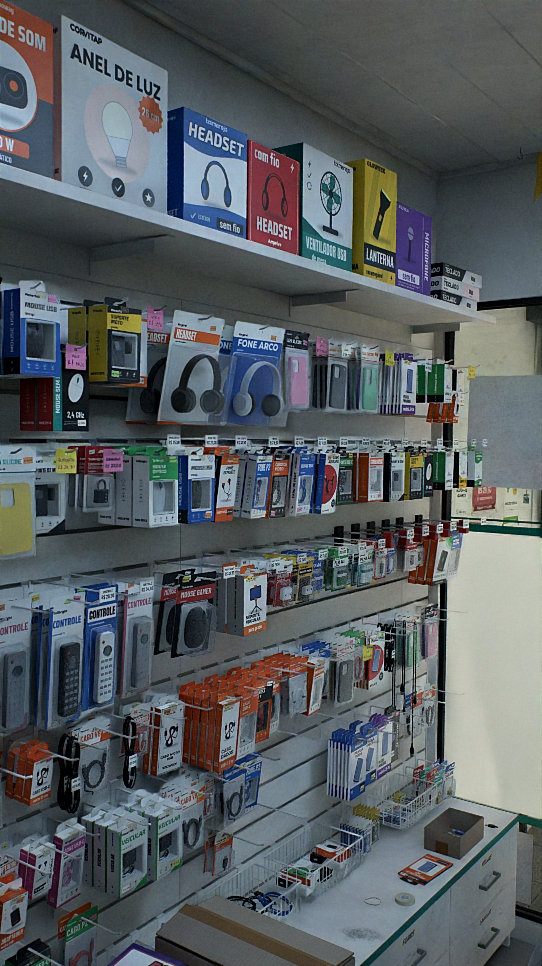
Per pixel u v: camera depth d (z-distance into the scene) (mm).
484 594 3361
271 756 2593
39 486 1734
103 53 1666
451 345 3403
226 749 2134
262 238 2075
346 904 2591
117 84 1700
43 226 1775
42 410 1686
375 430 3027
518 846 3317
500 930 3126
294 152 2228
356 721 2867
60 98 1587
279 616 2599
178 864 2005
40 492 1735
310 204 2251
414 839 3018
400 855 2901
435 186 3374
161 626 2082
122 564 2068
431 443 3380
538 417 3214
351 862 2850
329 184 2324
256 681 2306
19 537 1587
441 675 3458
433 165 3267
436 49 2300
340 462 2514
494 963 3145
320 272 2236
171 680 2223
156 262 2127
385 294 2563
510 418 3276
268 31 2207
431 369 3019
